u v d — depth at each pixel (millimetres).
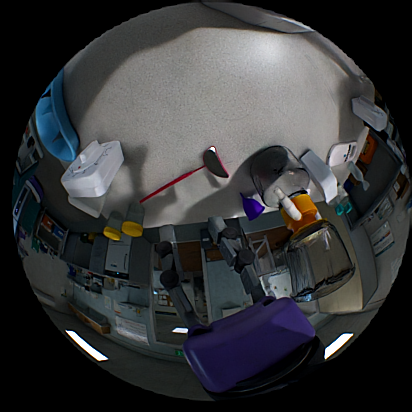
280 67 77
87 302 1297
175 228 1989
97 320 1009
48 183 748
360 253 718
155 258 2602
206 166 192
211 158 177
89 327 779
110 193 210
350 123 112
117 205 241
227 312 1495
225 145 172
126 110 108
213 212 298
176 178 209
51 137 59
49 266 825
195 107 125
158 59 66
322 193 174
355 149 152
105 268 1453
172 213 285
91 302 1343
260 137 164
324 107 108
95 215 156
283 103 119
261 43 51
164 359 824
